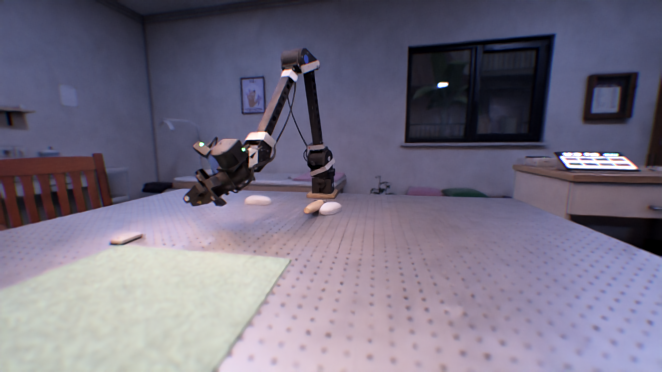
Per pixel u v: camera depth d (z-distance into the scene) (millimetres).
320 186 1140
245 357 294
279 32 3294
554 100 2754
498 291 421
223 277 462
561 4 2631
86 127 3036
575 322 348
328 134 3334
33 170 1457
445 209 941
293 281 456
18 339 317
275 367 281
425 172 3138
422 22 2927
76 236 686
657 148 2609
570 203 1144
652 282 445
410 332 335
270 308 381
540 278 460
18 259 550
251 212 916
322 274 479
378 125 3184
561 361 286
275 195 1215
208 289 424
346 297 407
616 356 292
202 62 3583
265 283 441
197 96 3670
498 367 279
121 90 3423
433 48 3004
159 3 3315
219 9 3406
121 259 537
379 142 3208
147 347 304
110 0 3208
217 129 3672
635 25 2527
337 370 276
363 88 3163
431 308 379
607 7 2555
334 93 3247
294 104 3379
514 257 545
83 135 3008
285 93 898
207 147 713
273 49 3341
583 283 443
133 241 648
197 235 688
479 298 402
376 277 467
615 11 2545
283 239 656
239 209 959
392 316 362
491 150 2949
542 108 2850
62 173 1560
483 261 528
